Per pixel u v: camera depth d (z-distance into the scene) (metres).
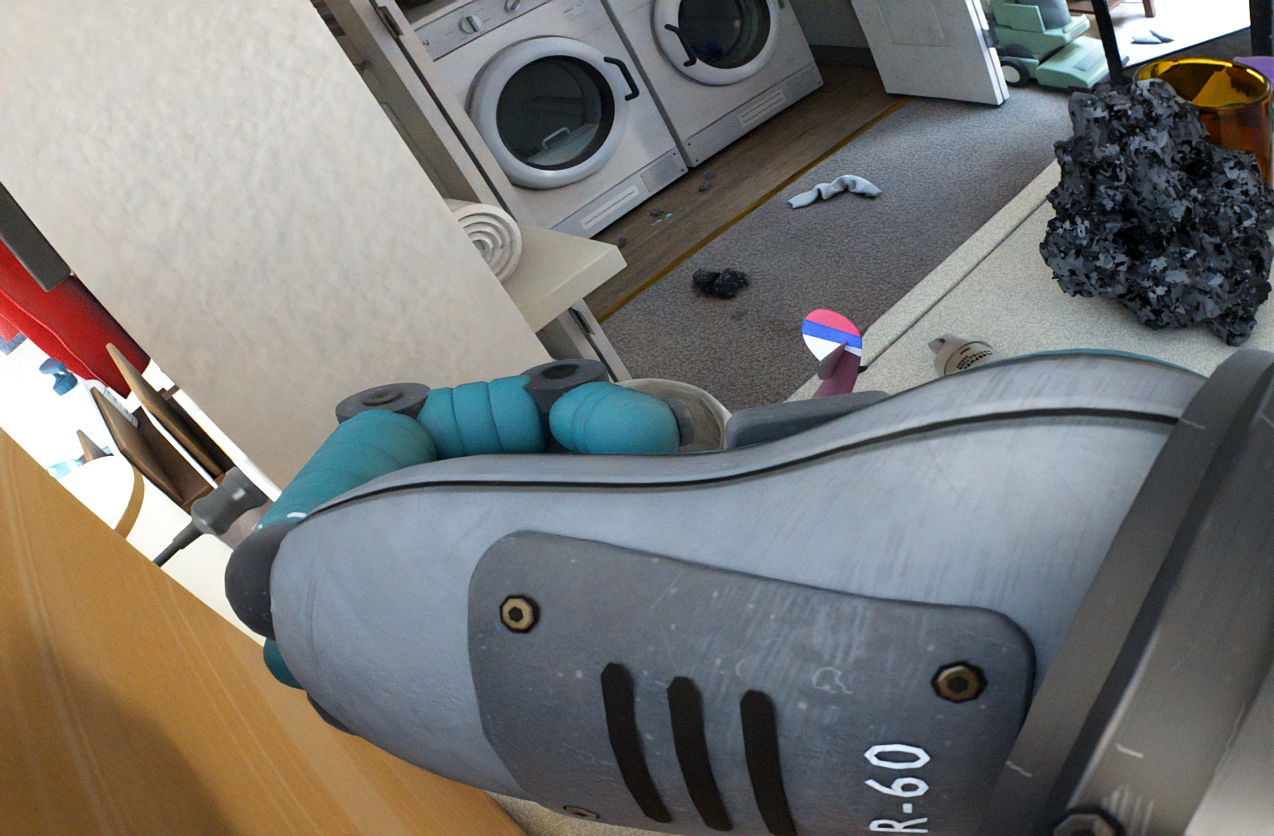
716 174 2.631
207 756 0.154
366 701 0.084
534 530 0.073
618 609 0.067
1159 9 2.670
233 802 0.143
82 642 0.147
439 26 2.016
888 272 2.034
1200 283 0.375
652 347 2.119
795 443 0.070
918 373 0.479
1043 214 0.541
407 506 0.081
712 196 2.543
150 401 0.779
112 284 0.255
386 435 0.122
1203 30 2.465
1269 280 0.433
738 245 2.313
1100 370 0.059
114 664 0.153
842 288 2.046
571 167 2.374
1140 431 0.054
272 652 0.139
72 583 0.169
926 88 2.548
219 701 0.192
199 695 0.183
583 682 0.068
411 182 0.305
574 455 0.081
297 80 0.265
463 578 0.074
